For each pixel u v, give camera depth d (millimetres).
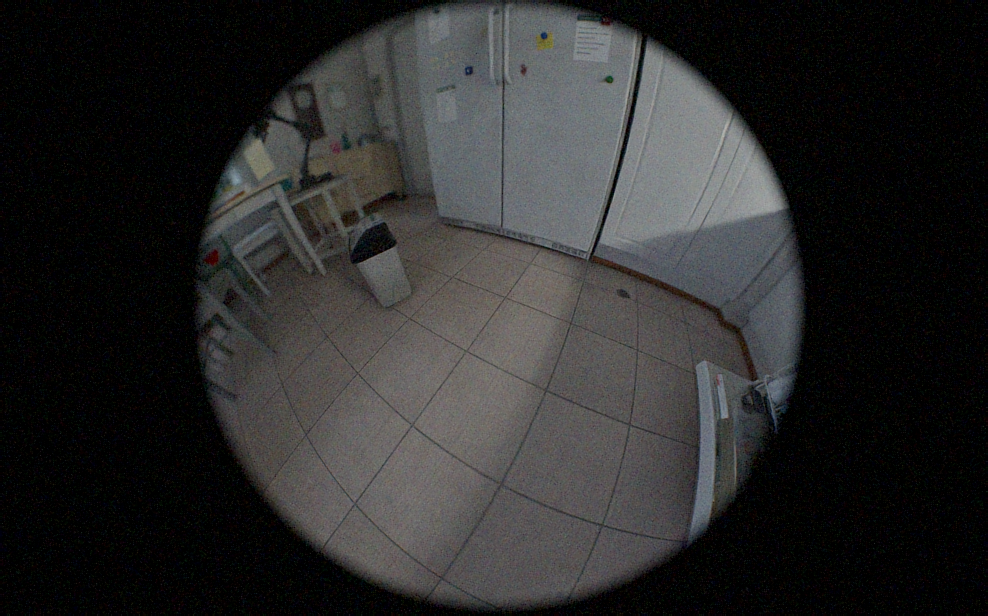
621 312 851
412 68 1054
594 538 281
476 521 337
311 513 256
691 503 274
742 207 441
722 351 647
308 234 1556
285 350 657
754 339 562
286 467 327
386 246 681
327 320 805
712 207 541
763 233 420
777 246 389
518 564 250
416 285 984
